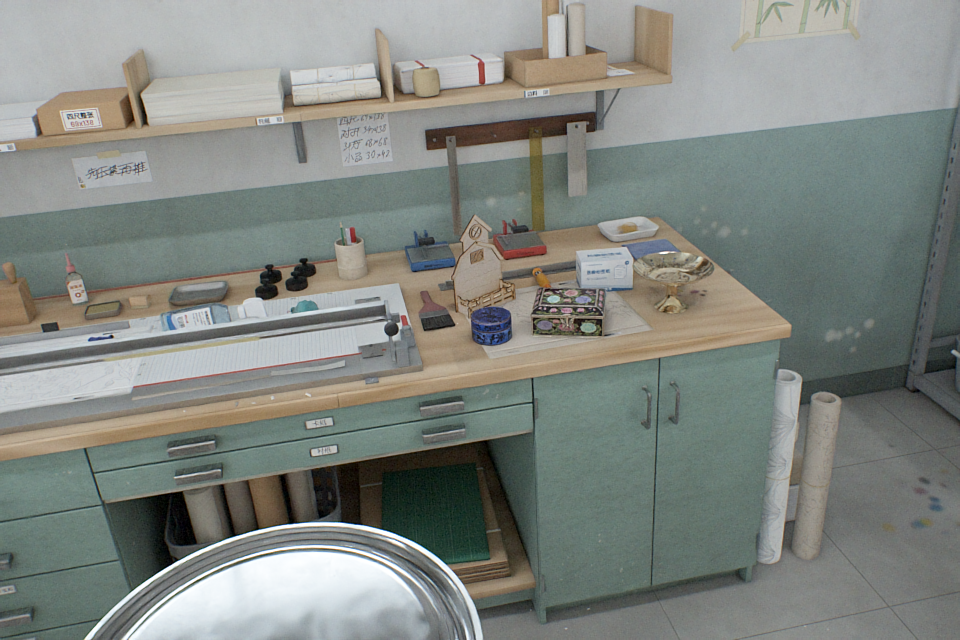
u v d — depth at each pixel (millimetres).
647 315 2133
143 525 2185
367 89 2241
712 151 2734
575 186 2634
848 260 3021
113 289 2495
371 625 1188
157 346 1788
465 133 2526
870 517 2652
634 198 2748
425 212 2624
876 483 2800
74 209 2408
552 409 2019
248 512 2334
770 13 2580
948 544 2524
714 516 2273
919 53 2738
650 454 2138
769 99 2700
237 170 2456
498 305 2233
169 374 1965
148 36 2261
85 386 1937
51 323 2161
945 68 2780
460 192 2620
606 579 2290
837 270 3029
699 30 2559
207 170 2439
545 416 2024
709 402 2106
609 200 2733
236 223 2519
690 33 2557
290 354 2019
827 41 2657
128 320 2252
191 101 2122
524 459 2220
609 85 2296
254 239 2551
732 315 2104
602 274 2251
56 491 1845
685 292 2242
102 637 1207
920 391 3285
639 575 2309
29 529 1871
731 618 2317
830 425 2294
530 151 2612
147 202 2441
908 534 2573
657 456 2145
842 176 2871
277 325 1821
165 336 1778
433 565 1295
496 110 2536
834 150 2823
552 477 2106
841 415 3170
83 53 2247
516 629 2328
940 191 2976
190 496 2172
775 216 2884
